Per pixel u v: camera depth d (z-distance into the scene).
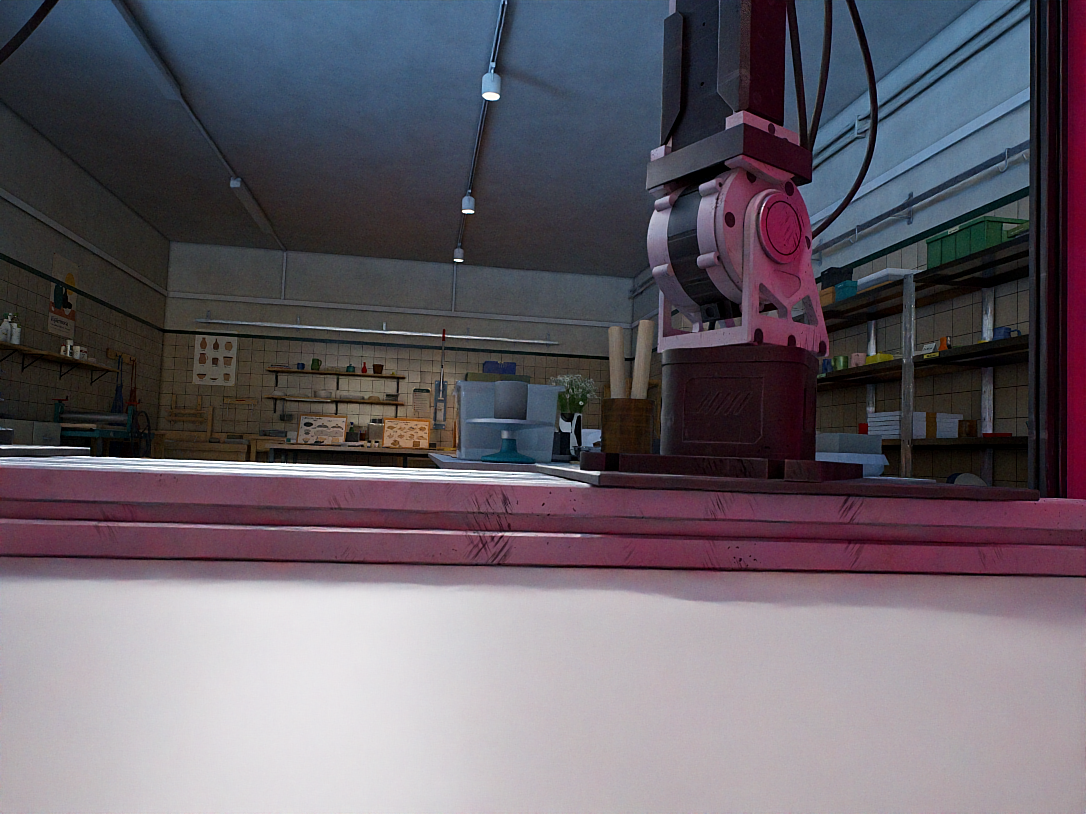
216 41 4.774
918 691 0.187
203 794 0.117
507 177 6.931
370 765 0.130
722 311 0.467
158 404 9.544
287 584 0.295
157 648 0.198
